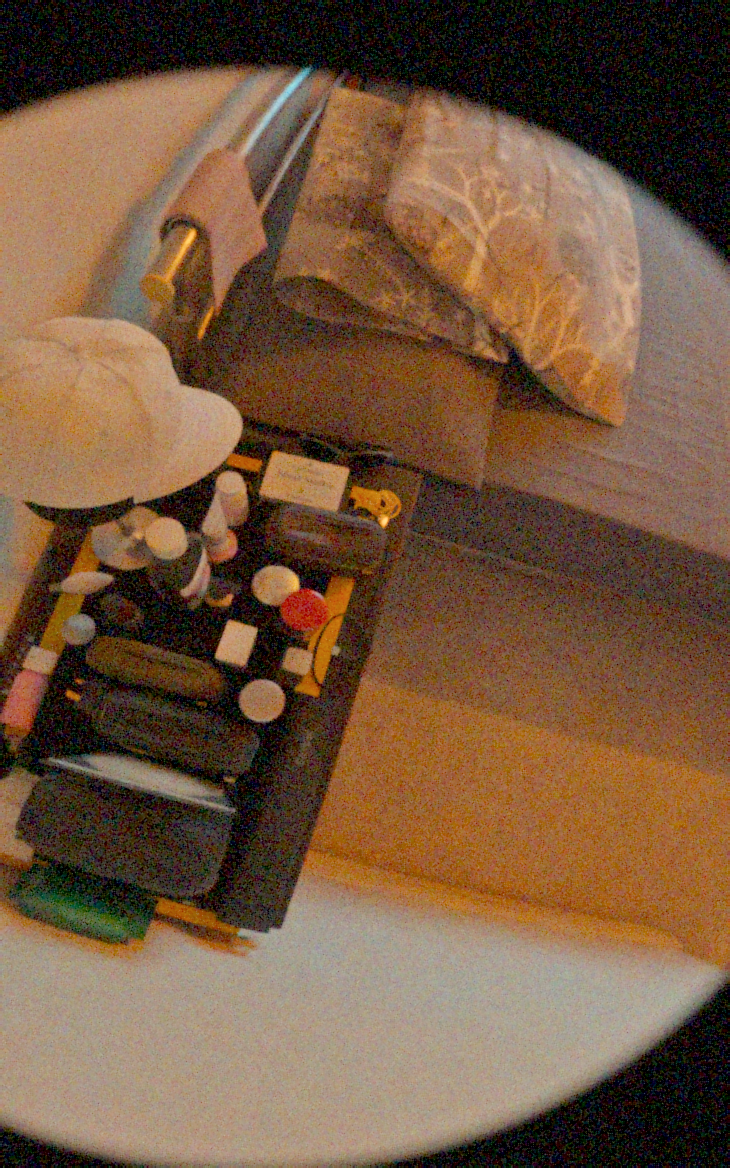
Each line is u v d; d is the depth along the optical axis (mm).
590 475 898
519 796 1295
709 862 1266
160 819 562
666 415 931
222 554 741
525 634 1377
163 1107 333
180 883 539
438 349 816
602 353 860
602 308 849
